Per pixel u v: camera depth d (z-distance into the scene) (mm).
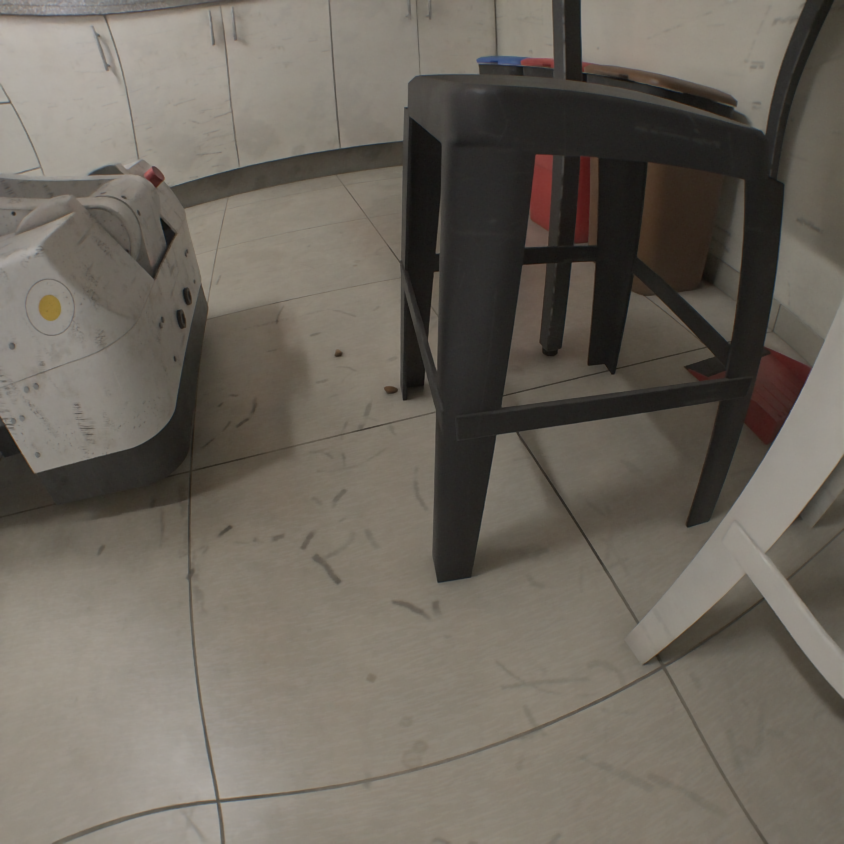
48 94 1180
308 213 1472
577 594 491
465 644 456
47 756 328
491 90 254
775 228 322
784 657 385
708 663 405
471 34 1559
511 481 616
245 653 446
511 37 1497
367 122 1712
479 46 1604
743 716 347
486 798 331
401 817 318
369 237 1265
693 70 818
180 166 1563
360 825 311
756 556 272
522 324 899
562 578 507
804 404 223
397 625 474
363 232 1298
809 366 721
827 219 649
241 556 538
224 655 442
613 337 742
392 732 387
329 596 501
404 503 596
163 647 440
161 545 546
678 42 816
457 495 436
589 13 1046
